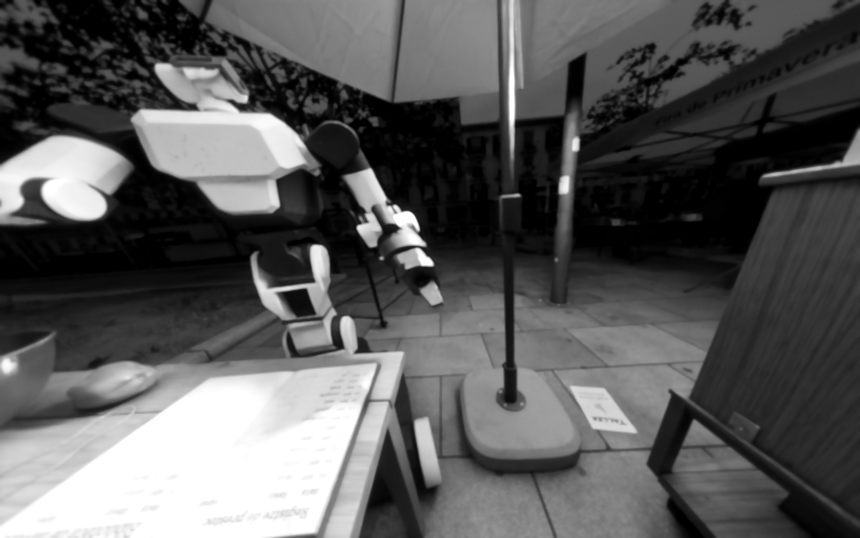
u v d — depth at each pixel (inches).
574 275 104.97
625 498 23.20
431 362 48.25
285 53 34.81
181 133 14.91
